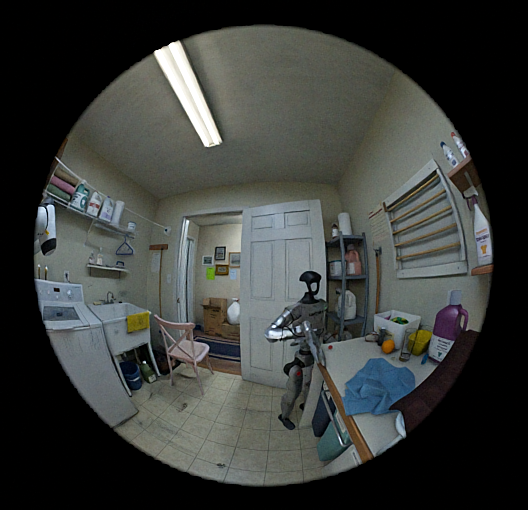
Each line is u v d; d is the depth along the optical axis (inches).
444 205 8.26
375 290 33.43
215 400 31.24
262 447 11.27
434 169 7.45
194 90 13.89
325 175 53.39
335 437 5.87
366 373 11.17
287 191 60.36
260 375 45.07
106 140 14.14
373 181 30.78
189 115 22.12
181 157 40.57
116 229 39.48
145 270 60.01
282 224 51.51
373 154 26.56
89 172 16.02
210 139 33.38
